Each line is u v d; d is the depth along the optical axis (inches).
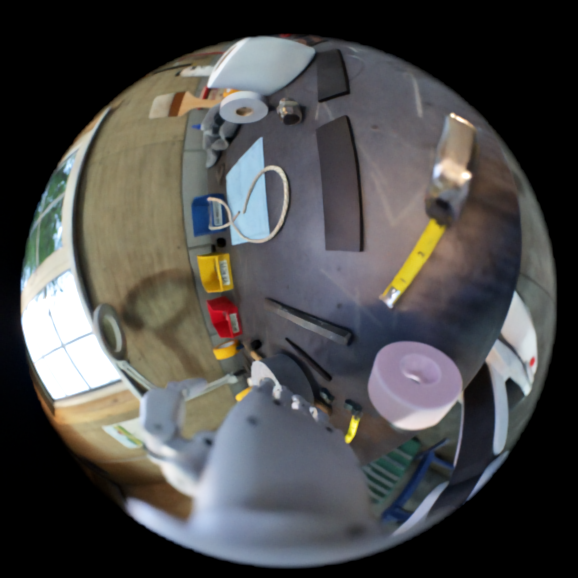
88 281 10.35
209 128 7.43
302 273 7.89
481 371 7.57
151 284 17.58
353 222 4.71
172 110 4.64
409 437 4.61
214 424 32.92
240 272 14.74
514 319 6.04
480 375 7.45
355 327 6.22
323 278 6.89
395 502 13.45
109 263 12.38
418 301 3.94
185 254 19.71
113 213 10.54
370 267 4.99
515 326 5.82
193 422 28.29
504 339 8.49
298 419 2.98
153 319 18.94
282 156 6.18
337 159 4.12
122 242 12.97
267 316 12.63
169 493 18.15
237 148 9.08
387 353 3.95
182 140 12.06
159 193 14.05
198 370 26.40
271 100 4.65
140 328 17.72
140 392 18.27
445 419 24.26
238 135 8.40
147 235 15.19
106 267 12.17
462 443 4.20
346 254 5.60
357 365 6.61
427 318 3.79
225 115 4.90
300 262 7.76
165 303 19.71
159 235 16.34
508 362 4.70
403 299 4.34
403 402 2.43
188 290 21.63
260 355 17.35
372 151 3.27
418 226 3.30
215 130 7.75
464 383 2.75
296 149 5.40
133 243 14.16
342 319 6.68
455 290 2.91
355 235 4.83
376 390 3.27
